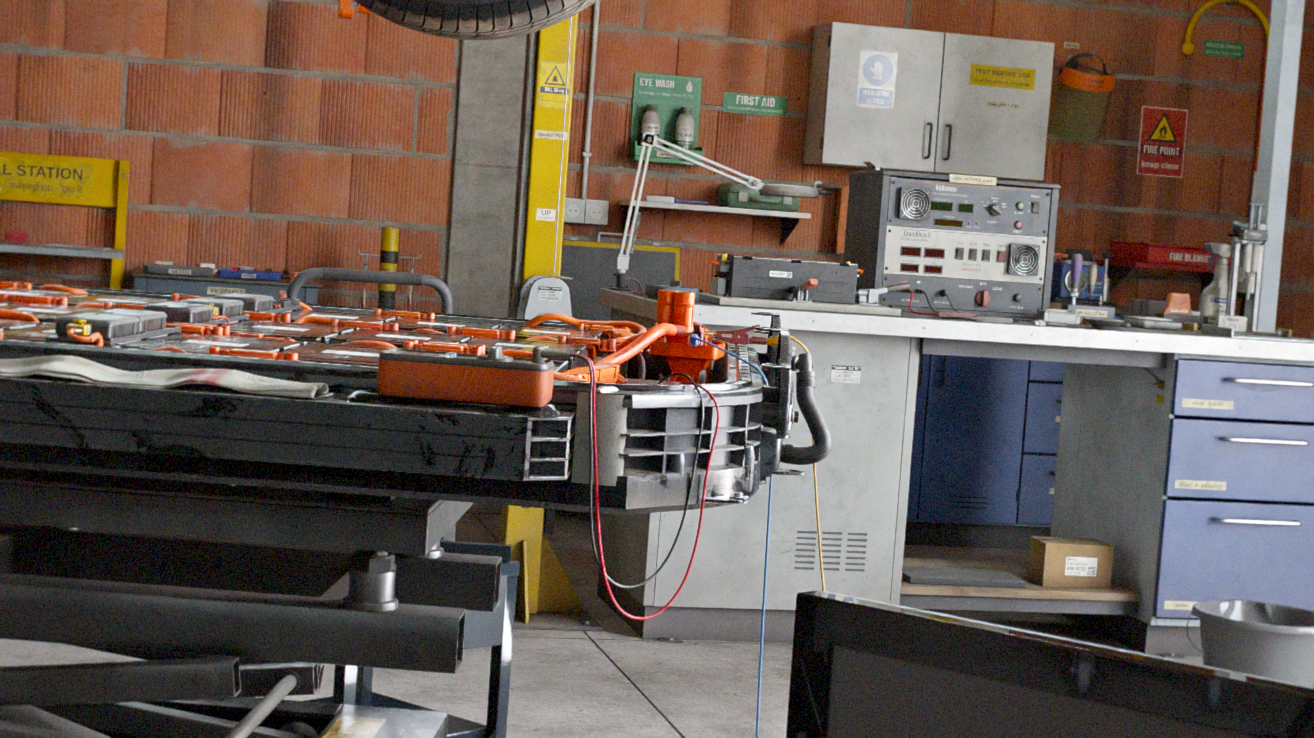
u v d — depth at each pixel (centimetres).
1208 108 819.7
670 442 258.5
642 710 478.0
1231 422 581.8
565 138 567.9
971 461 762.7
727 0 774.3
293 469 252.4
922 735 216.4
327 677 488.4
